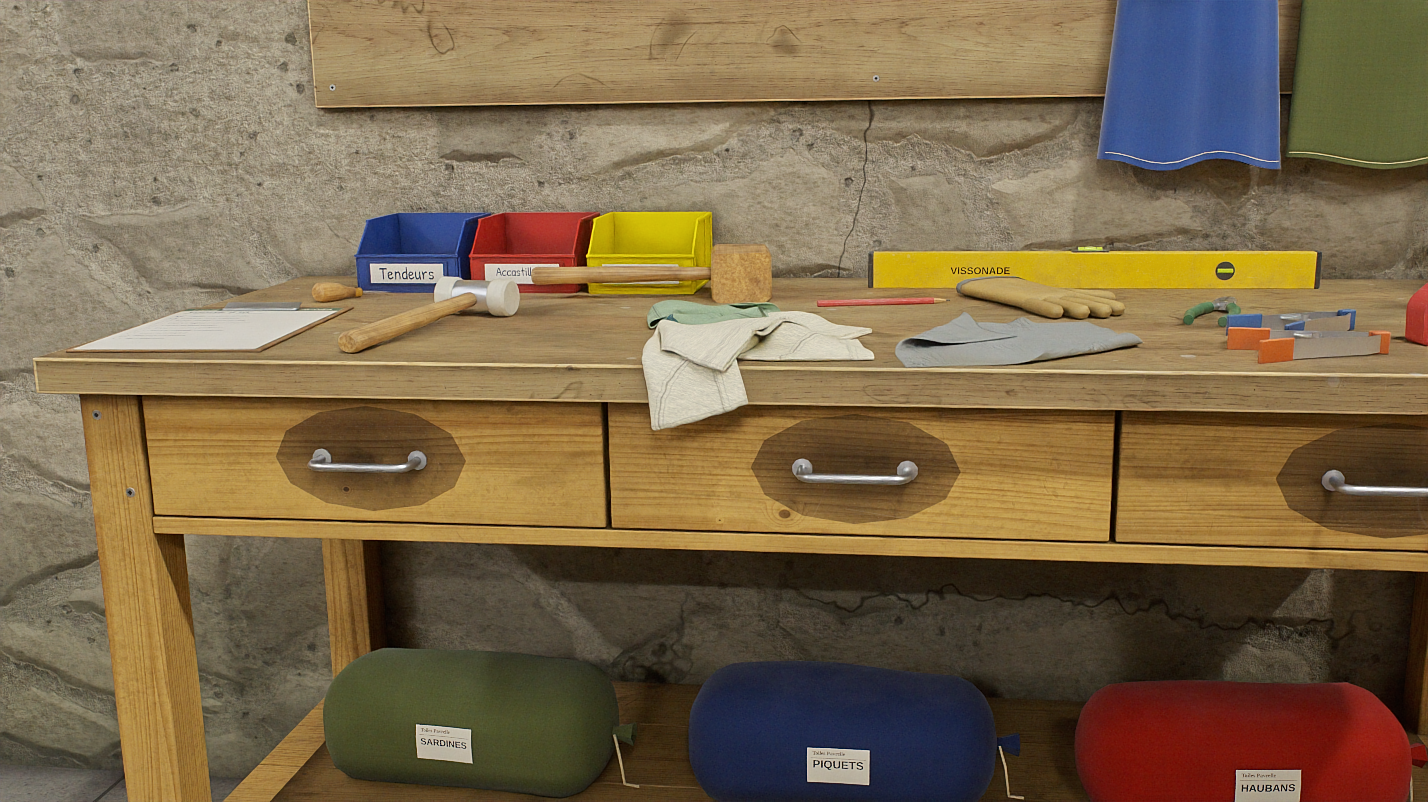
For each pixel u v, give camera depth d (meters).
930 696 1.817
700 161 2.077
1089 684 2.175
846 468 1.461
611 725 1.910
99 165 2.209
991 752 1.816
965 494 1.450
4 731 2.472
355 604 2.229
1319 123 1.873
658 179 2.091
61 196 2.230
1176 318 1.671
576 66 2.050
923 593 2.179
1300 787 1.718
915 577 2.175
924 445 1.444
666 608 2.245
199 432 1.555
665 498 1.497
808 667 1.904
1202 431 1.402
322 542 2.213
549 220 2.113
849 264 2.080
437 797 1.898
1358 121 1.855
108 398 1.557
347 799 1.897
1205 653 2.138
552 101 2.066
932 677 1.878
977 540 1.461
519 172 2.118
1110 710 1.787
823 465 1.464
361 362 1.474
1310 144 1.881
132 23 2.150
